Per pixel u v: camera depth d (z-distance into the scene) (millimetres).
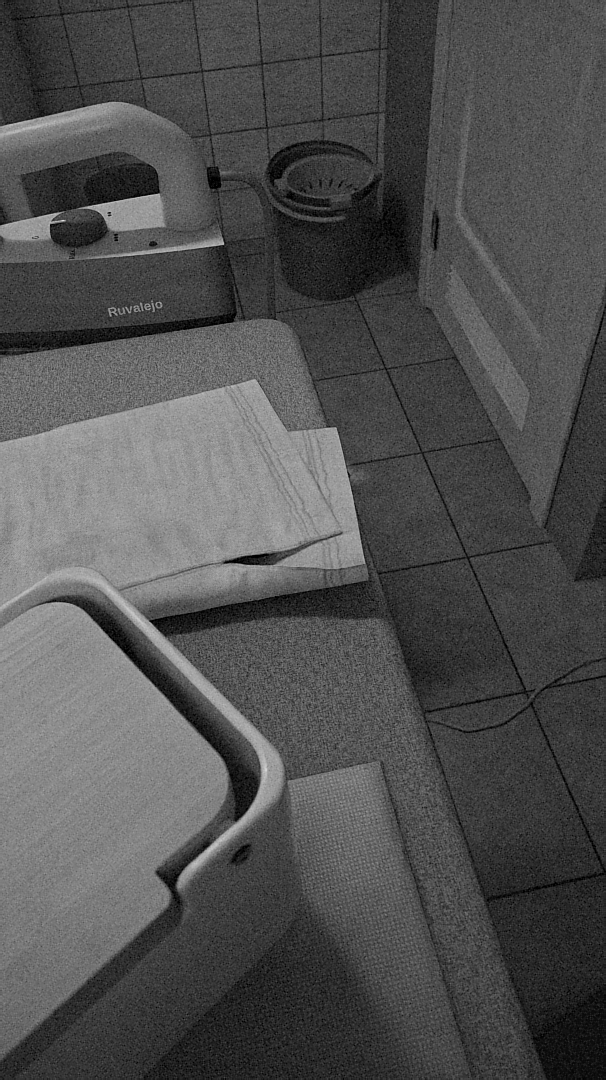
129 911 210
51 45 1916
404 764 355
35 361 559
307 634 402
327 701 377
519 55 1365
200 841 226
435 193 1873
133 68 1983
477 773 1273
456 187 1752
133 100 2035
